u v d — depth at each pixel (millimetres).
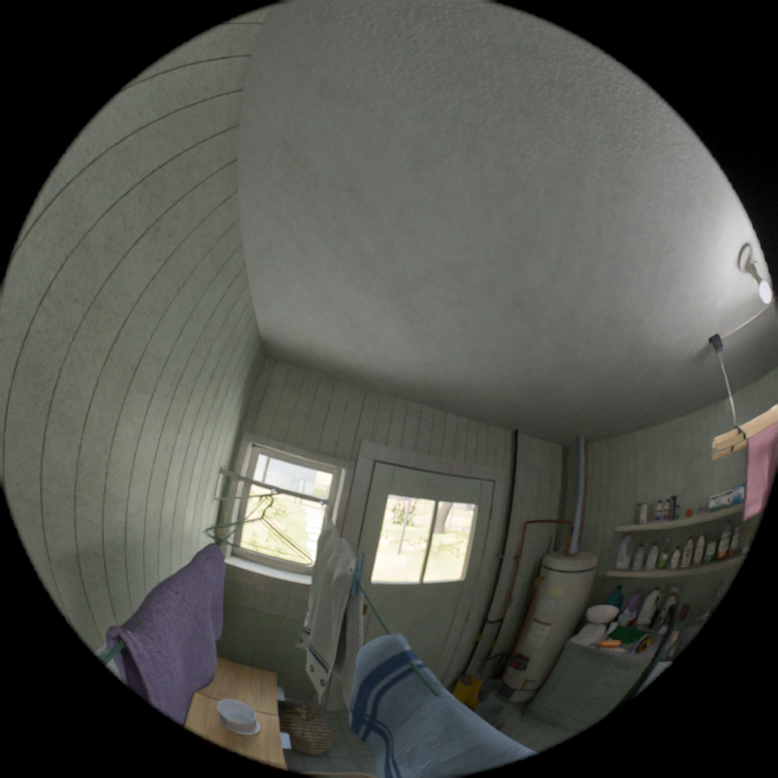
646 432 1132
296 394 1259
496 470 1503
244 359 921
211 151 217
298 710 342
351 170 350
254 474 1112
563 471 1772
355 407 1347
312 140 285
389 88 182
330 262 597
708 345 328
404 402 1456
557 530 1560
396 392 1378
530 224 376
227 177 314
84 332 139
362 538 1109
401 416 1421
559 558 1145
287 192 400
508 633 1109
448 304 670
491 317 676
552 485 1675
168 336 372
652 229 223
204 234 357
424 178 349
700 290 227
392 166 335
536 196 314
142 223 177
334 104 214
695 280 222
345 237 514
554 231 367
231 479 1005
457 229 443
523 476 1593
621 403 928
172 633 57
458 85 157
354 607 273
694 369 467
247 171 336
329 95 195
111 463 226
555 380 907
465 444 1506
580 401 1023
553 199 304
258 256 591
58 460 90
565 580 977
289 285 702
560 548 1508
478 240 455
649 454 1052
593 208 276
